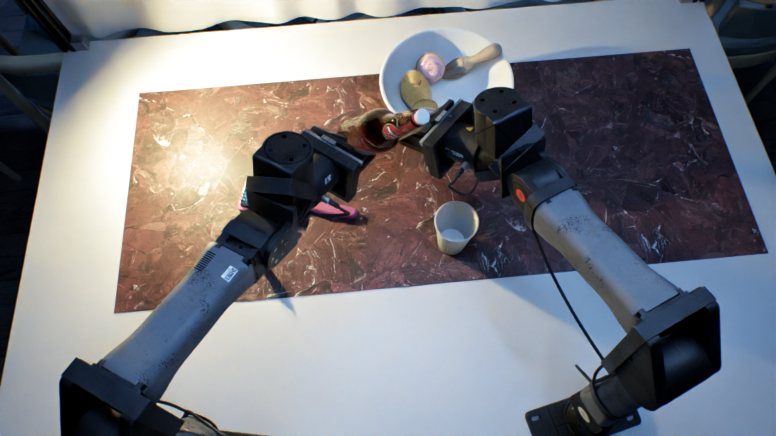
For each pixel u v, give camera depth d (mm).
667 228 1021
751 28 1546
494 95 651
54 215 1047
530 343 940
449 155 742
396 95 1091
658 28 1213
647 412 894
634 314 517
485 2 1223
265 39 1212
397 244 1014
